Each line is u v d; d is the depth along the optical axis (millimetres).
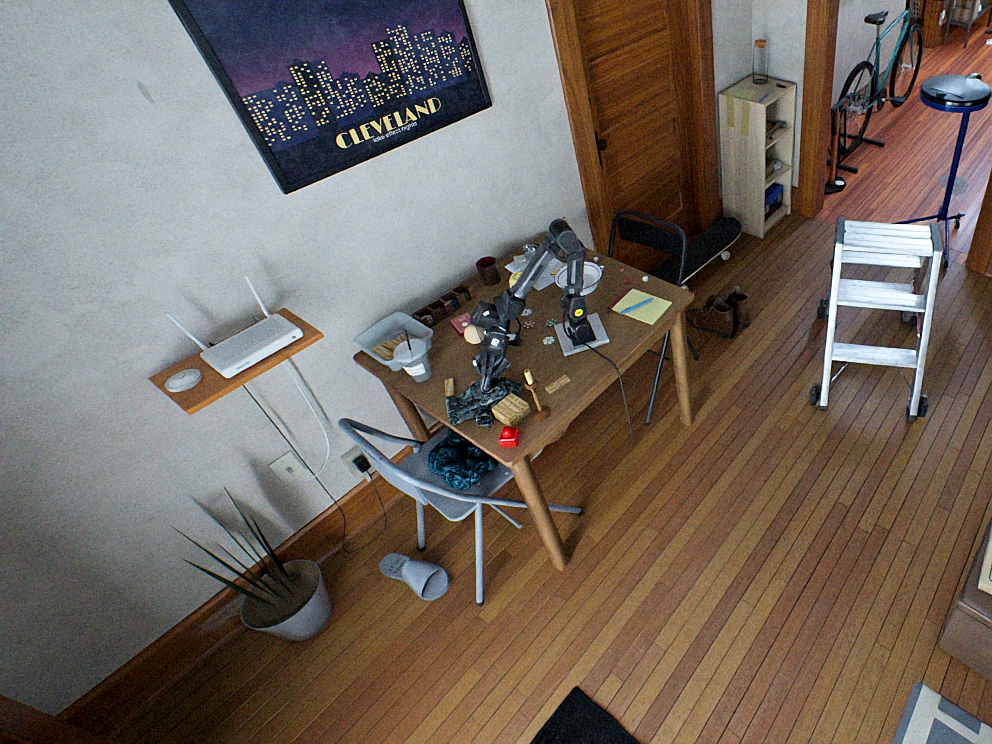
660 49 3062
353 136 1874
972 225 3954
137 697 1931
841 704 1904
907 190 4305
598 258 2497
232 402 1859
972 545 2297
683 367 2511
